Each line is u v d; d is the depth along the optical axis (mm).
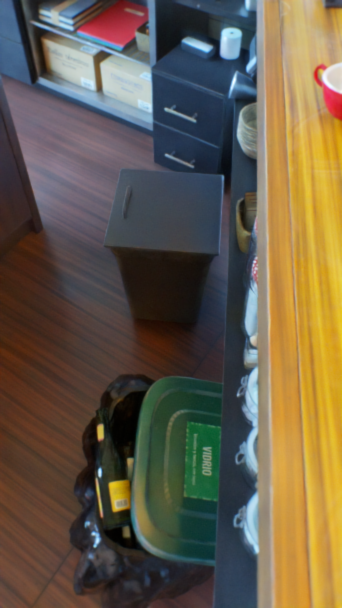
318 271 649
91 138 2391
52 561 1356
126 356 1716
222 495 846
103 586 991
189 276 1546
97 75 2357
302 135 809
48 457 1517
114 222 1488
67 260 1960
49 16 2252
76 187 2197
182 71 1872
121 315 1812
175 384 1107
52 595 1310
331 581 447
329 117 836
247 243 1120
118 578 976
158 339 1754
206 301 1847
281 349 582
